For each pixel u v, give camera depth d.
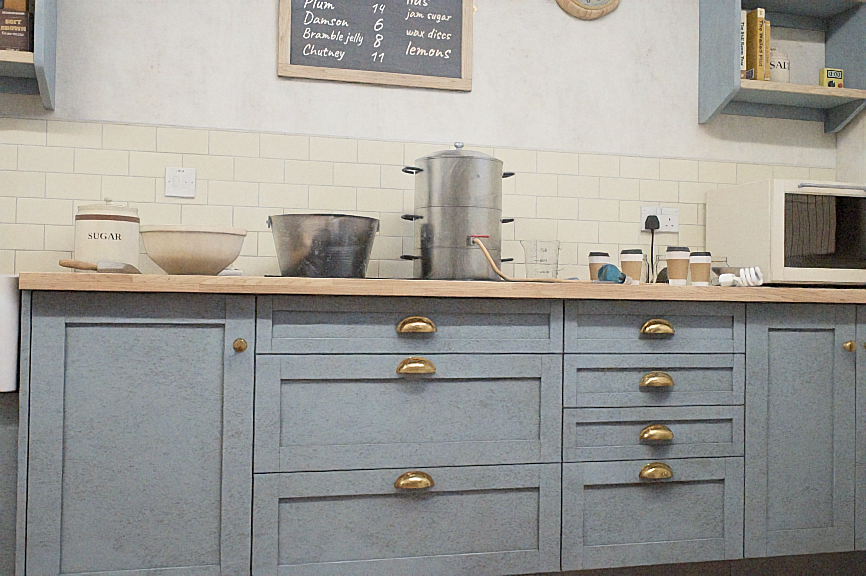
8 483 2.073
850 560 2.712
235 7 2.765
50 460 2.070
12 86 2.577
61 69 2.631
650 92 3.134
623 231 3.089
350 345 2.257
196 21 2.734
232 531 2.174
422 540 2.306
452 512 2.328
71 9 2.641
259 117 2.780
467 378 2.344
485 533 2.351
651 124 3.133
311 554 2.231
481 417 2.353
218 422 2.177
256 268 2.762
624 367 2.454
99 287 2.065
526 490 2.383
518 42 3.008
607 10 3.049
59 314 2.079
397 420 2.294
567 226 3.035
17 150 2.589
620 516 2.453
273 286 2.169
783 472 2.590
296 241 2.429
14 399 2.079
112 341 2.116
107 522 2.108
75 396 2.093
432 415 2.318
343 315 2.261
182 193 2.698
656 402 2.478
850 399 2.644
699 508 2.517
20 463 2.053
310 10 2.814
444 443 2.317
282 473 2.208
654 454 2.474
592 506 2.432
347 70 2.834
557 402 2.401
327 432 2.246
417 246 2.601
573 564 2.406
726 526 2.530
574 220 3.042
